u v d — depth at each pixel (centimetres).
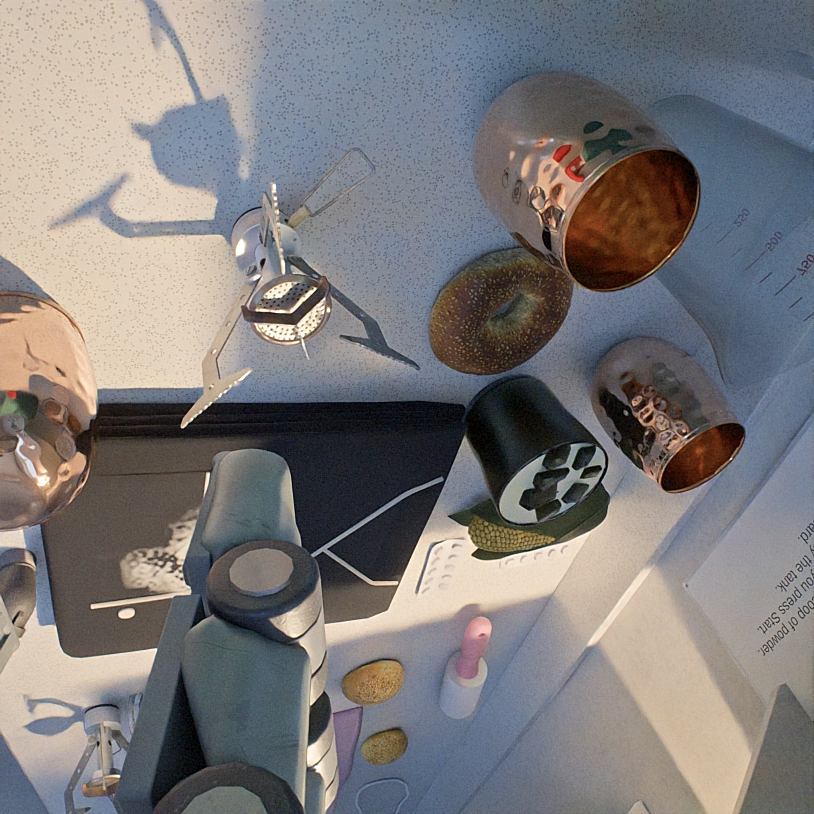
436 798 121.6
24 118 28.6
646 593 68.3
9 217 31.2
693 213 31.1
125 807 5.9
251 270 34.7
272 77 31.3
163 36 28.5
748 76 40.3
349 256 39.6
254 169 34.1
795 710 50.0
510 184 31.5
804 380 49.9
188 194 33.8
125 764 6.1
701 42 37.6
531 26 33.8
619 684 73.1
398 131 35.4
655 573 66.9
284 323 30.5
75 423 29.7
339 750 92.9
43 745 66.3
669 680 65.6
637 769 70.6
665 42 36.9
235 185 34.3
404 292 42.8
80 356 33.0
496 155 32.1
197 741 7.7
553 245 30.3
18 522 29.2
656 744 67.7
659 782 67.3
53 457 28.5
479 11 32.4
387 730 94.7
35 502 28.8
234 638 7.7
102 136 30.4
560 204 28.9
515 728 92.1
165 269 36.1
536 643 85.7
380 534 53.7
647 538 65.2
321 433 44.0
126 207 33.1
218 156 33.0
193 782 5.9
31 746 65.6
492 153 32.5
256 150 33.5
